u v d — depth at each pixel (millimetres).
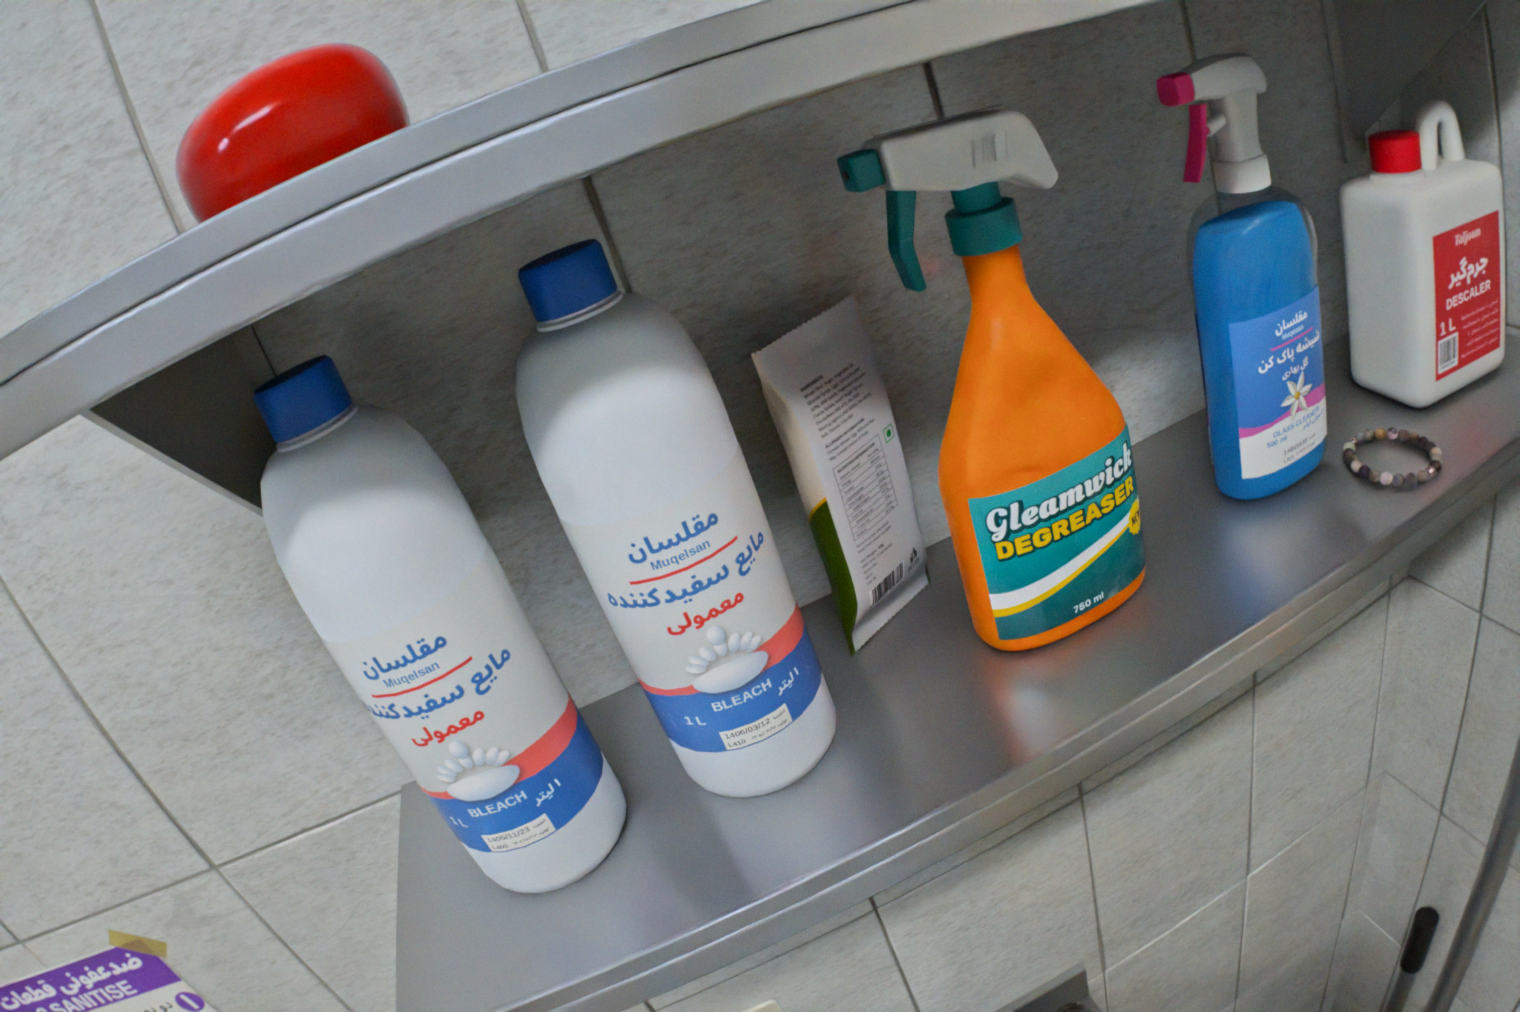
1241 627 421
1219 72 405
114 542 421
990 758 407
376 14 381
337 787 512
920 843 377
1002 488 418
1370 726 875
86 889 476
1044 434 414
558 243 450
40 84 332
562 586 515
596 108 237
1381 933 1016
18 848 451
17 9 313
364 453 328
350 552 325
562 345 341
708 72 243
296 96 258
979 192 378
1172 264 573
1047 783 390
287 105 256
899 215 375
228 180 257
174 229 382
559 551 507
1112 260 557
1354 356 563
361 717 502
